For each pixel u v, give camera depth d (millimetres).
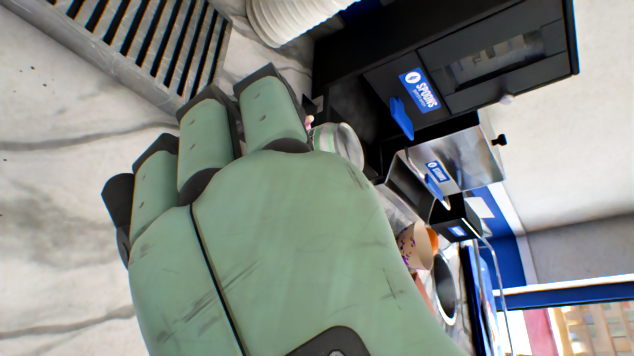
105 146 285
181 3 363
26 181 235
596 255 1264
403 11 548
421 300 73
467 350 959
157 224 87
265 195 76
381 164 680
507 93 554
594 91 763
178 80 334
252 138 94
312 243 70
